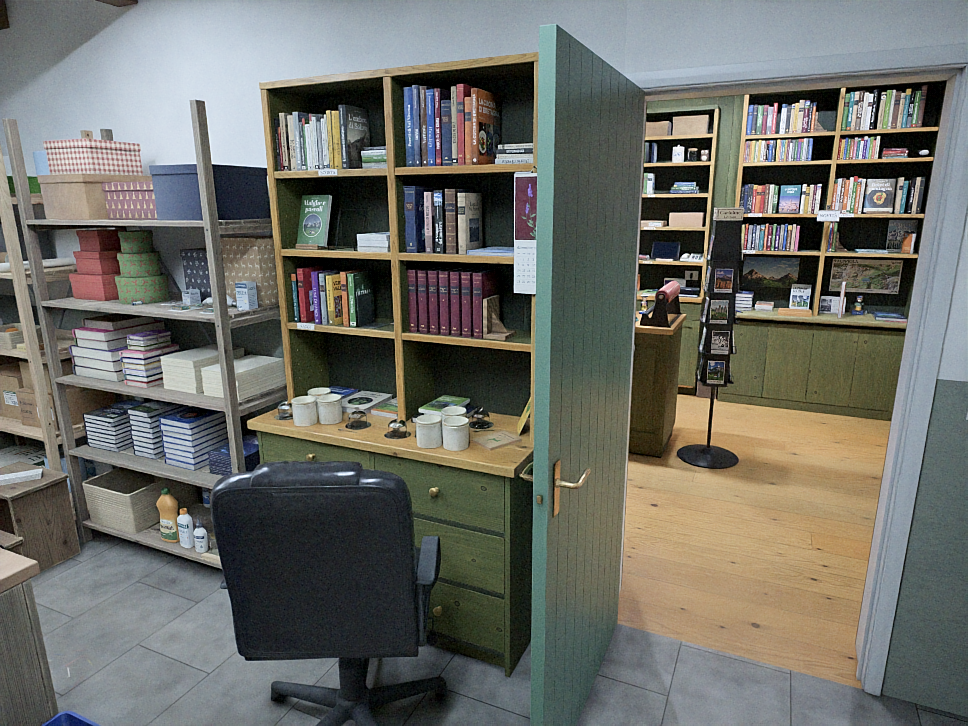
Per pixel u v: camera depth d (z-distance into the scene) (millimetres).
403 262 2436
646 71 2112
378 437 2403
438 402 2622
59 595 2878
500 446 2294
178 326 3368
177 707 2233
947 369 1961
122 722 2170
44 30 3278
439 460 2236
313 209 2632
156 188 2596
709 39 2025
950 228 1865
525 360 2548
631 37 2119
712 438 4718
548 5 2207
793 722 2151
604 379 2012
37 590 2916
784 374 5301
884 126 4708
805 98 5107
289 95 2589
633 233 2189
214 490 1571
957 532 2052
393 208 2353
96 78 3201
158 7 2930
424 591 2085
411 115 2269
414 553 1701
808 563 3090
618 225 1979
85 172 2849
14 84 3473
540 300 1472
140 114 3132
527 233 2139
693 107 5235
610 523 2319
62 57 3269
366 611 1741
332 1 2551
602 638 2395
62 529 3132
